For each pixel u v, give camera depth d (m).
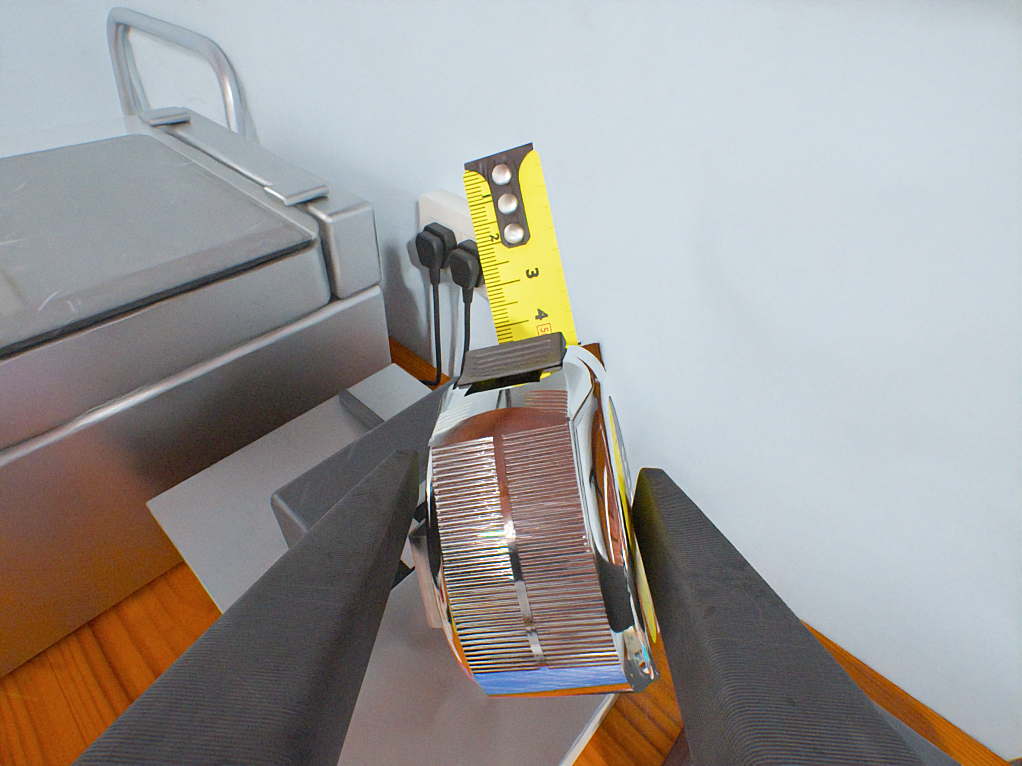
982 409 0.295
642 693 0.404
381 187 0.580
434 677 0.267
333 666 0.056
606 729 0.385
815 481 0.388
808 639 0.062
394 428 0.274
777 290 0.341
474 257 0.463
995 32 0.226
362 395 0.416
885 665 0.424
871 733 0.052
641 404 0.470
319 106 0.587
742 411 0.402
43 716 0.372
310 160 0.654
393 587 0.305
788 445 0.389
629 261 0.407
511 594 0.075
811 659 0.059
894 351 0.311
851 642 0.436
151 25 0.730
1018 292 0.261
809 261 0.320
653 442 0.482
